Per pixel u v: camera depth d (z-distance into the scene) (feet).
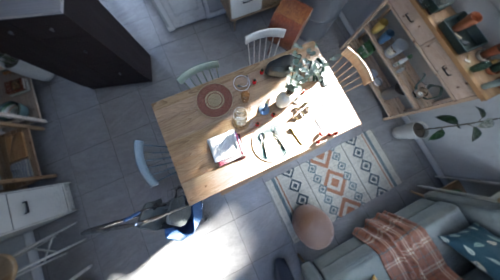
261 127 2.970
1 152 4.605
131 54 4.652
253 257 4.807
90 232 1.800
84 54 3.841
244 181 3.755
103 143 5.182
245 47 6.028
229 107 3.013
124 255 4.661
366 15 5.513
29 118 4.780
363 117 5.755
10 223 3.457
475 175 4.586
